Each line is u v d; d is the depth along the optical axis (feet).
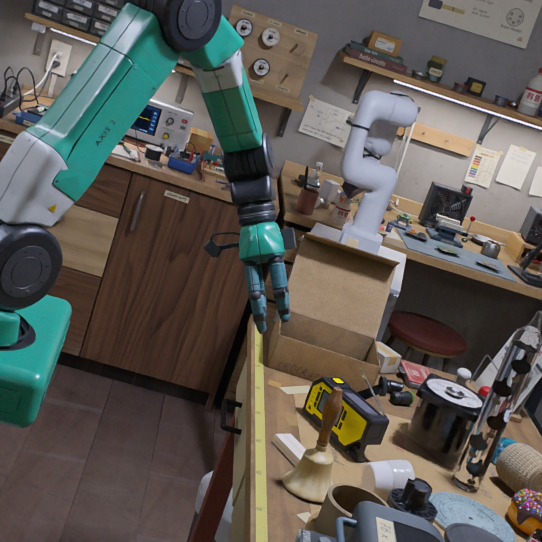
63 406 10.775
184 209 10.918
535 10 12.285
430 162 12.844
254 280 4.940
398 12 12.254
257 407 5.475
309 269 6.512
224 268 11.143
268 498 4.605
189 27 4.220
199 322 11.339
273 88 12.017
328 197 11.609
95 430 10.513
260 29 11.801
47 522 8.780
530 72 12.526
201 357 11.475
